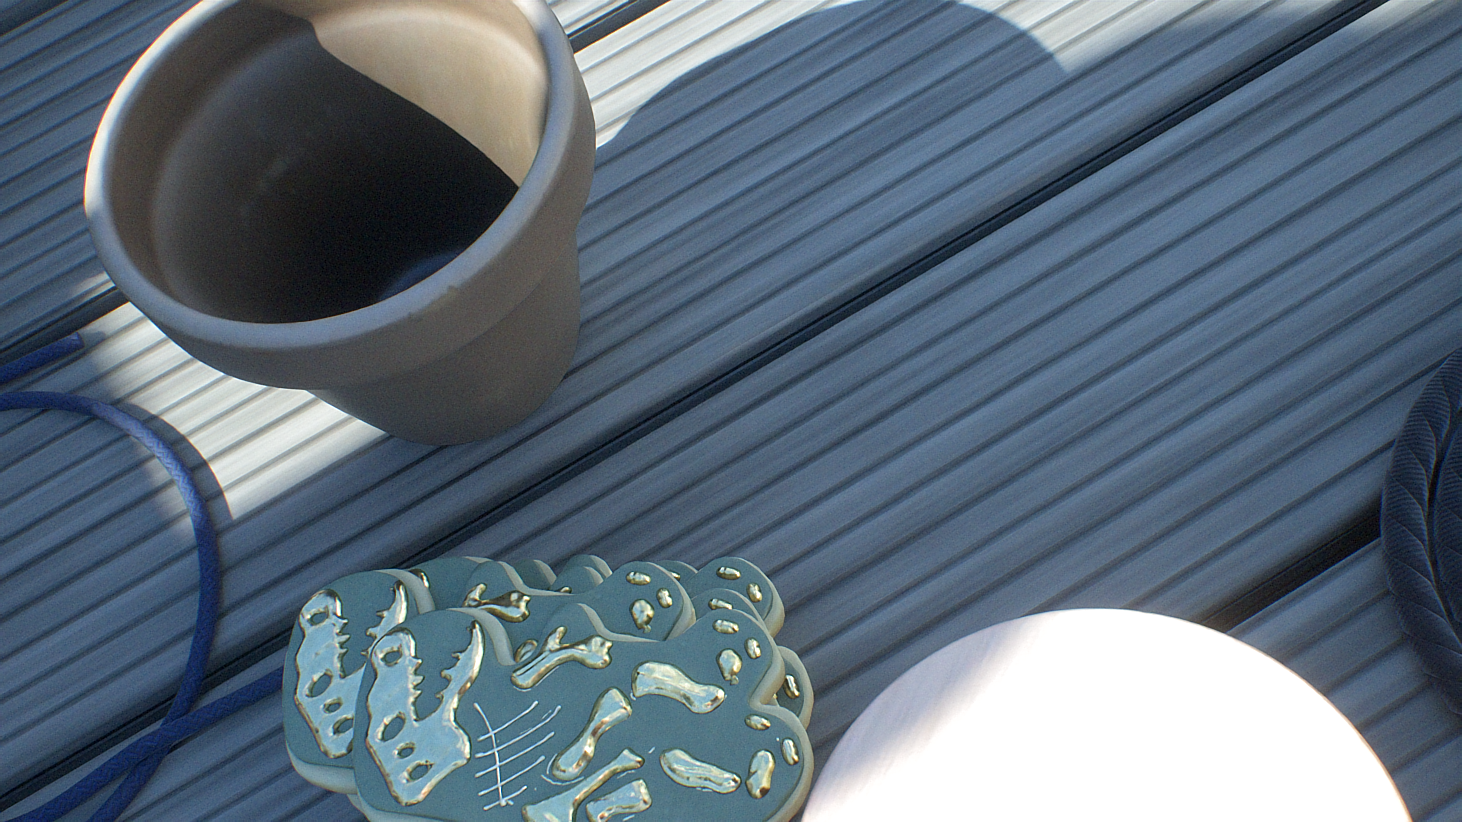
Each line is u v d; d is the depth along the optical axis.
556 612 0.405
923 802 0.280
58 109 0.572
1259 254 0.474
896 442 0.466
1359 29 0.502
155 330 0.523
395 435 0.481
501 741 0.393
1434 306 0.458
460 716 0.397
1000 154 0.502
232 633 0.472
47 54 0.585
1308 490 0.441
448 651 0.405
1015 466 0.457
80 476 0.503
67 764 0.474
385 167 0.488
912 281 0.489
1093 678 0.285
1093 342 0.470
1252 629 0.426
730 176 0.514
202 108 0.451
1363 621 0.422
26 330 0.533
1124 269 0.479
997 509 0.452
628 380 0.487
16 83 0.581
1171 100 0.504
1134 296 0.474
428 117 0.477
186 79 0.444
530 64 0.440
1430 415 0.433
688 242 0.506
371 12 0.455
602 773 0.384
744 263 0.499
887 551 0.452
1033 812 0.276
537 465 0.481
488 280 0.396
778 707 0.388
